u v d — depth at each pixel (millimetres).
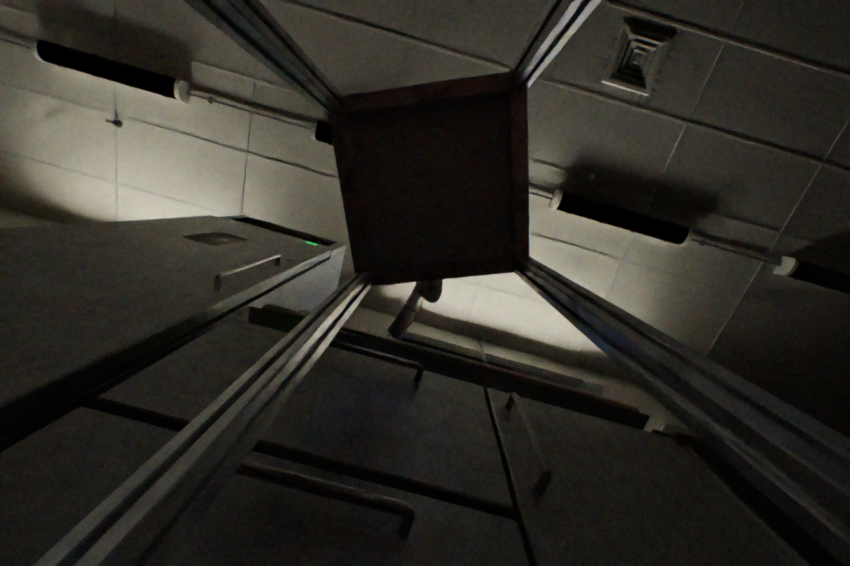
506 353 2716
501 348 2792
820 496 141
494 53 2236
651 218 2399
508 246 704
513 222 655
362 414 529
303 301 1355
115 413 426
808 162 2322
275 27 351
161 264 858
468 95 592
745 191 2399
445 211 690
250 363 575
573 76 2250
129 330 560
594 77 2245
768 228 2460
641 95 2260
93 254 804
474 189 674
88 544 149
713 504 554
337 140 626
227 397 256
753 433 169
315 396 539
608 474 554
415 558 341
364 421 515
